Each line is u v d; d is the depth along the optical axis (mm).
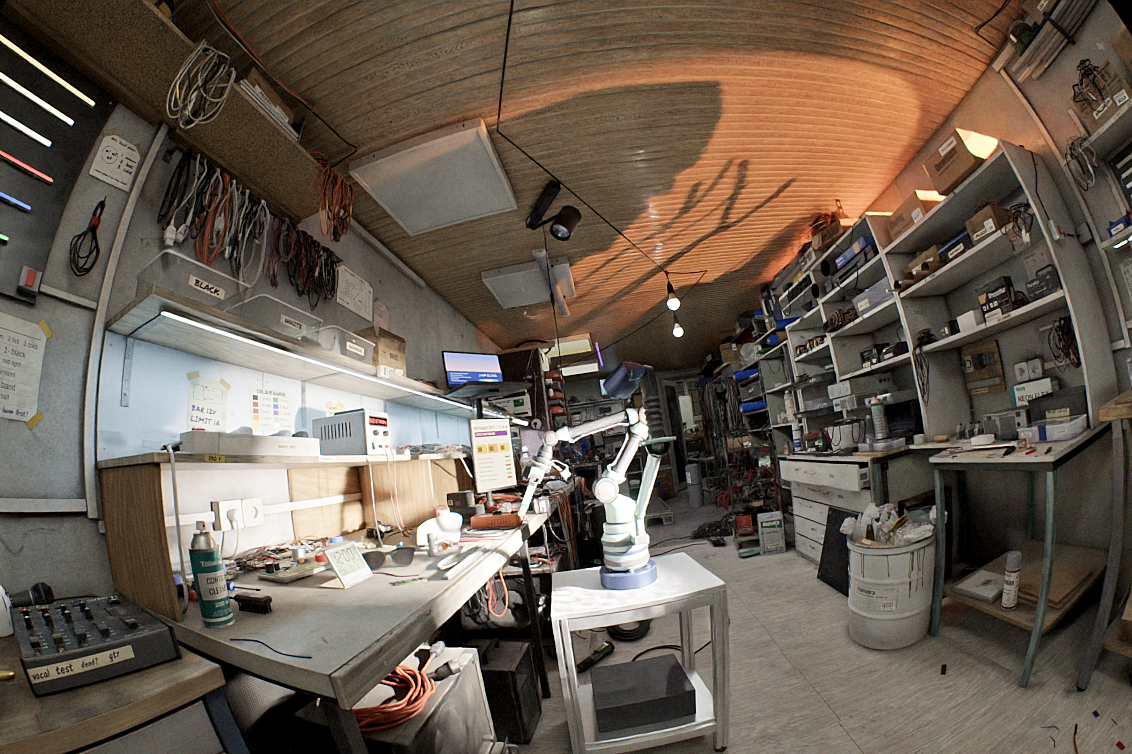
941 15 494
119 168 488
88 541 412
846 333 2217
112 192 488
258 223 1061
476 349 3597
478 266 2515
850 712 791
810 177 1726
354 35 781
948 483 1474
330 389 1475
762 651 1380
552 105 1258
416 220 1797
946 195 993
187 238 783
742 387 4533
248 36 617
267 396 1115
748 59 1010
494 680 1081
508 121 1315
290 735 591
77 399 443
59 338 392
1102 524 439
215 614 420
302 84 890
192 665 286
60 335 394
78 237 395
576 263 2660
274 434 824
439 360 2706
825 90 1093
